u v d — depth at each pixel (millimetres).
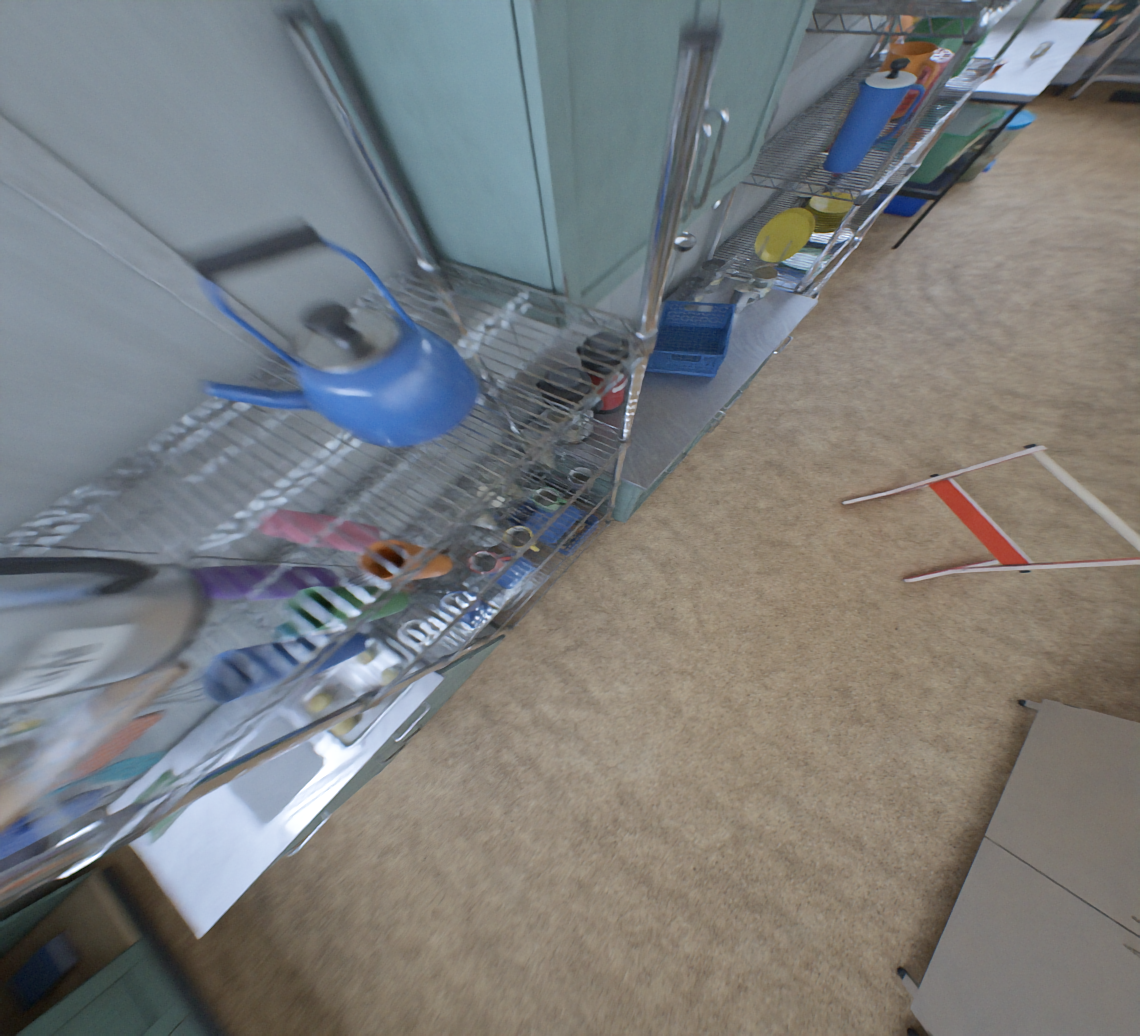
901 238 2583
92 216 329
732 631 1696
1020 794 1242
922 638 1605
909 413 2079
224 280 429
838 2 832
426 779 1575
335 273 513
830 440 2059
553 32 287
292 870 1490
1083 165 2831
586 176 419
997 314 2311
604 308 1173
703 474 2052
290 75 364
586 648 1731
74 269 343
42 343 358
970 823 1342
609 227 515
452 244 551
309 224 240
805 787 1433
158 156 337
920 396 2118
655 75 398
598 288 590
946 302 2395
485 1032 1248
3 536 432
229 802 894
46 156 294
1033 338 2206
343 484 807
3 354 345
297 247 246
